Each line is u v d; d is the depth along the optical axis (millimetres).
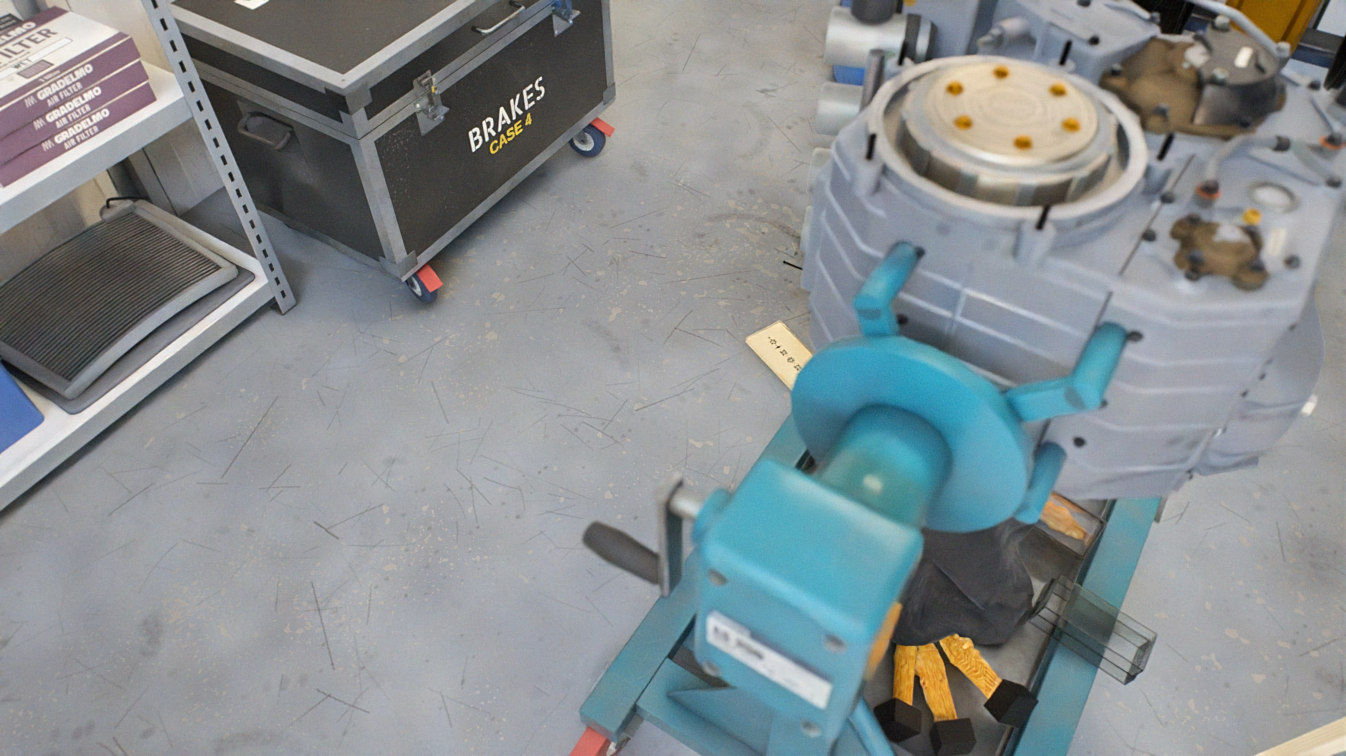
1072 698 1316
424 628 1569
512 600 1601
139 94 1583
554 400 1878
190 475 1769
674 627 1387
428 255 1947
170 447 1811
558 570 1637
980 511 766
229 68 1738
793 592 565
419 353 1960
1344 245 2152
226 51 1703
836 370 750
